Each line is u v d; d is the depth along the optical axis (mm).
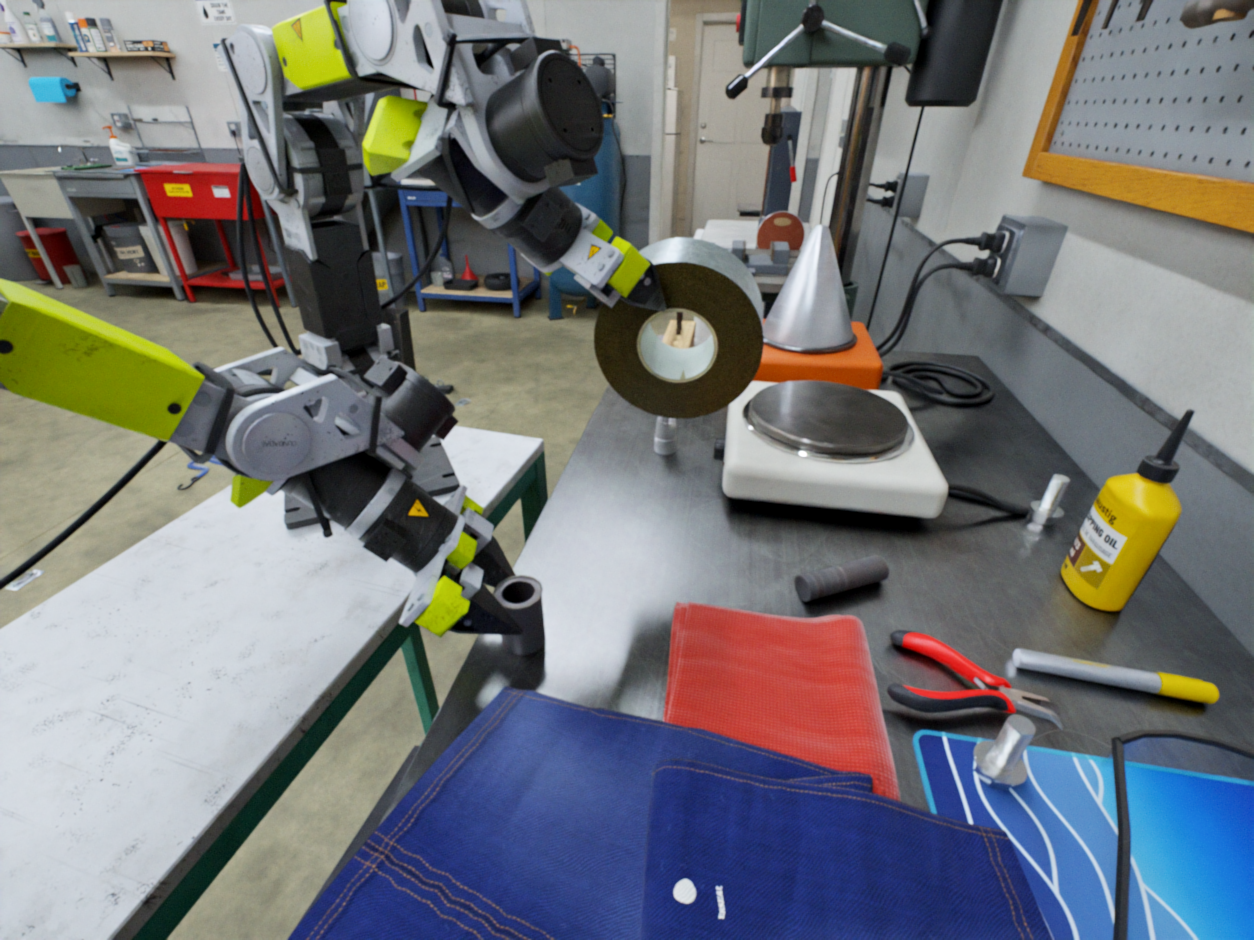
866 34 1139
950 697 441
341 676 456
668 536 642
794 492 660
